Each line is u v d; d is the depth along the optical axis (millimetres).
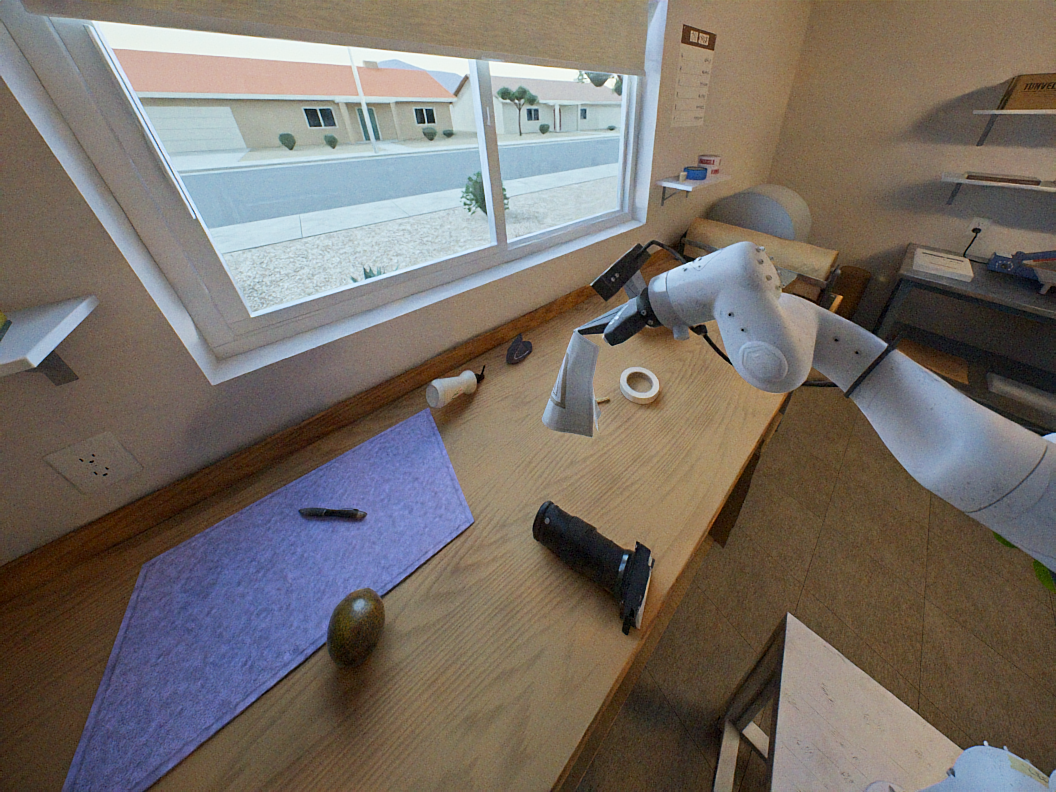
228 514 634
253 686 440
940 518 1339
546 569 553
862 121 2019
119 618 504
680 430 791
